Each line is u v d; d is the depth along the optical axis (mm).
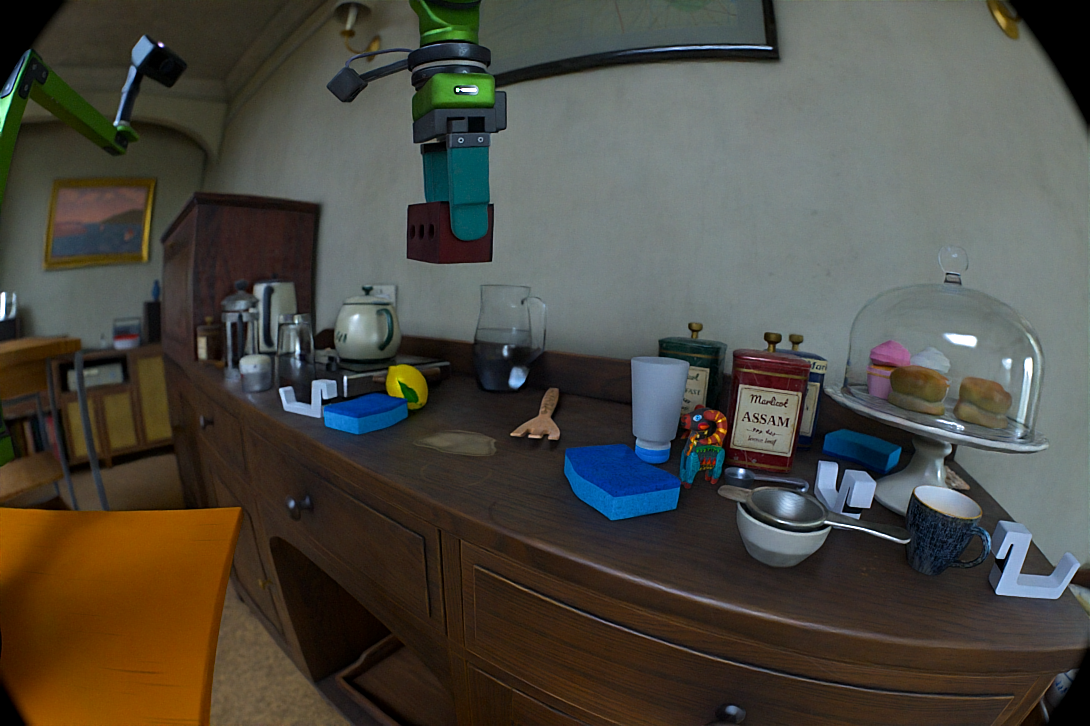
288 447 534
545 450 465
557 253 796
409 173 997
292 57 1402
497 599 330
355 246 1161
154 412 2073
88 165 1470
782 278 579
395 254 1059
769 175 557
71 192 1410
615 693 277
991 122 288
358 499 437
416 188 988
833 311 540
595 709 296
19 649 66
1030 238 297
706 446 367
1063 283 263
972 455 416
